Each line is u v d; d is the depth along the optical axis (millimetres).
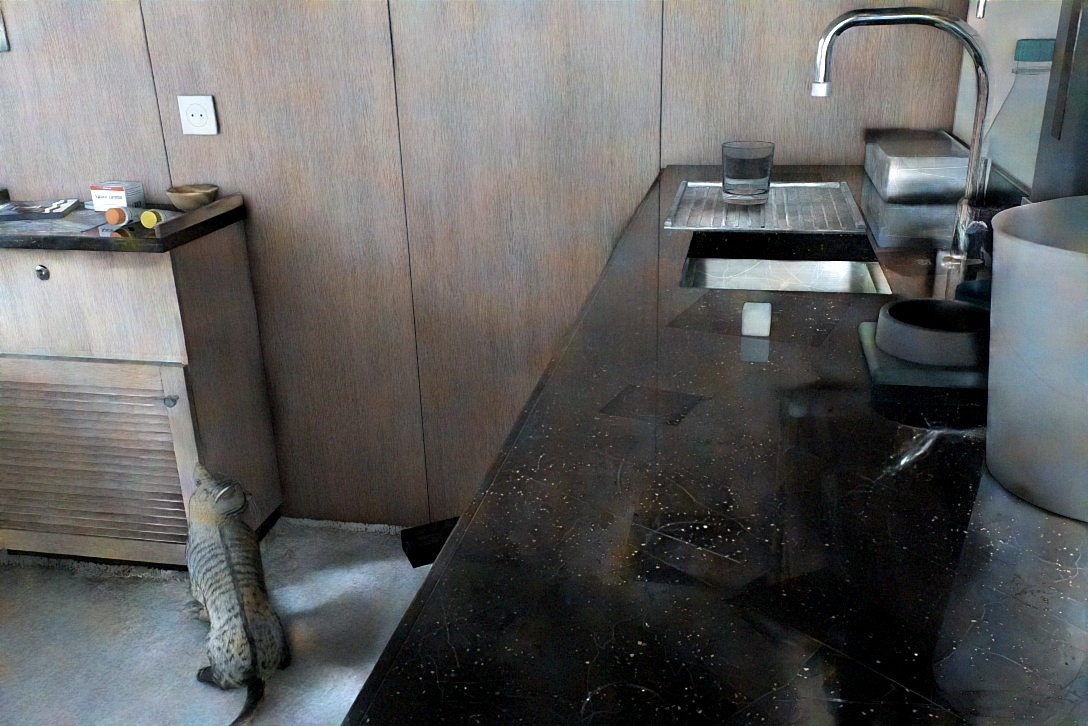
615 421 773
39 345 2079
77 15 2118
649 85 1920
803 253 1374
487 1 1928
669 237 1364
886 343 857
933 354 825
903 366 826
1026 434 620
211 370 2107
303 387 2333
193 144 2168
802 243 1369
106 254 1966
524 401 2224
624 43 1902
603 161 1992
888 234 1344
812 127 1885
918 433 738
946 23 1099
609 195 2014
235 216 2152
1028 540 592
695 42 1875
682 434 747
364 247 2171
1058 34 804
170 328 1997
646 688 473
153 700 1847
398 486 2378
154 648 1996
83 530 2218
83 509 2190
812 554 582
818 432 744
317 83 2059
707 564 575
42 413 2121
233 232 2169
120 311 2007
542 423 773
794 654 495
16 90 2211
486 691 474
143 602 2152
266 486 2377
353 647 1978
